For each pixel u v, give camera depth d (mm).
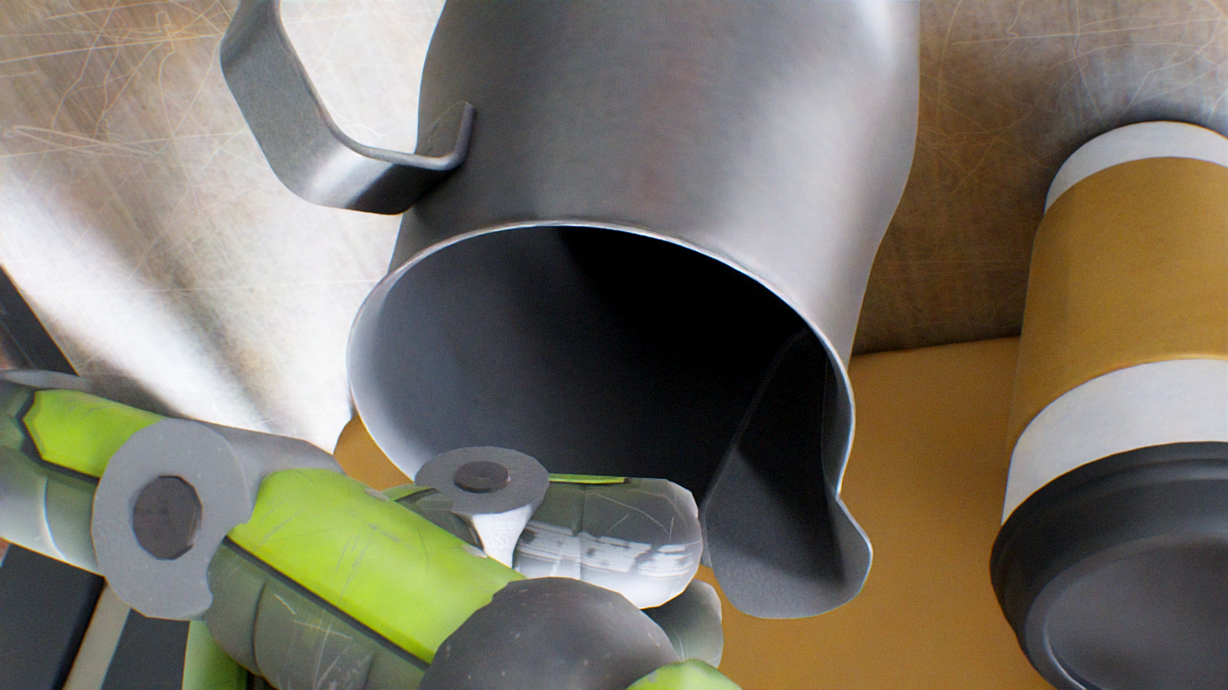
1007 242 363
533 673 124
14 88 370
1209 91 326
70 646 452
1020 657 325
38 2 351
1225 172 316
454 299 291
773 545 271
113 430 148
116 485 144
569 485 183
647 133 237
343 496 139
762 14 256
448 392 279
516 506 178
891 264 373
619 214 226
